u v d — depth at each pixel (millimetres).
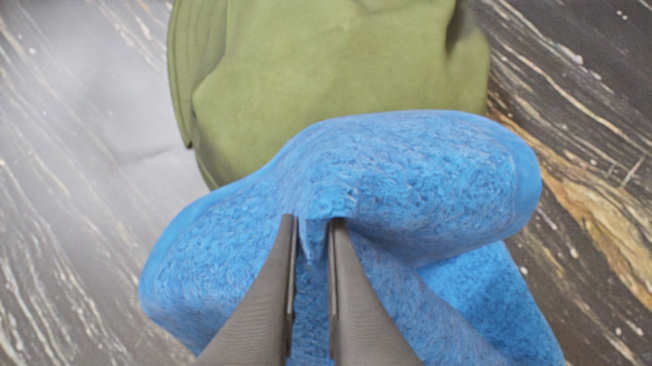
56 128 389
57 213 372
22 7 418
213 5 402
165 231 197
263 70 272
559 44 395
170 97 393
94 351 347
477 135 186
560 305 346
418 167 165
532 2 405
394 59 268
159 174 378
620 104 381
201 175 371
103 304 355
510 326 330
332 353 124
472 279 344
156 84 396
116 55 404
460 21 319
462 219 175
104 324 351
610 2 403
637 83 385
